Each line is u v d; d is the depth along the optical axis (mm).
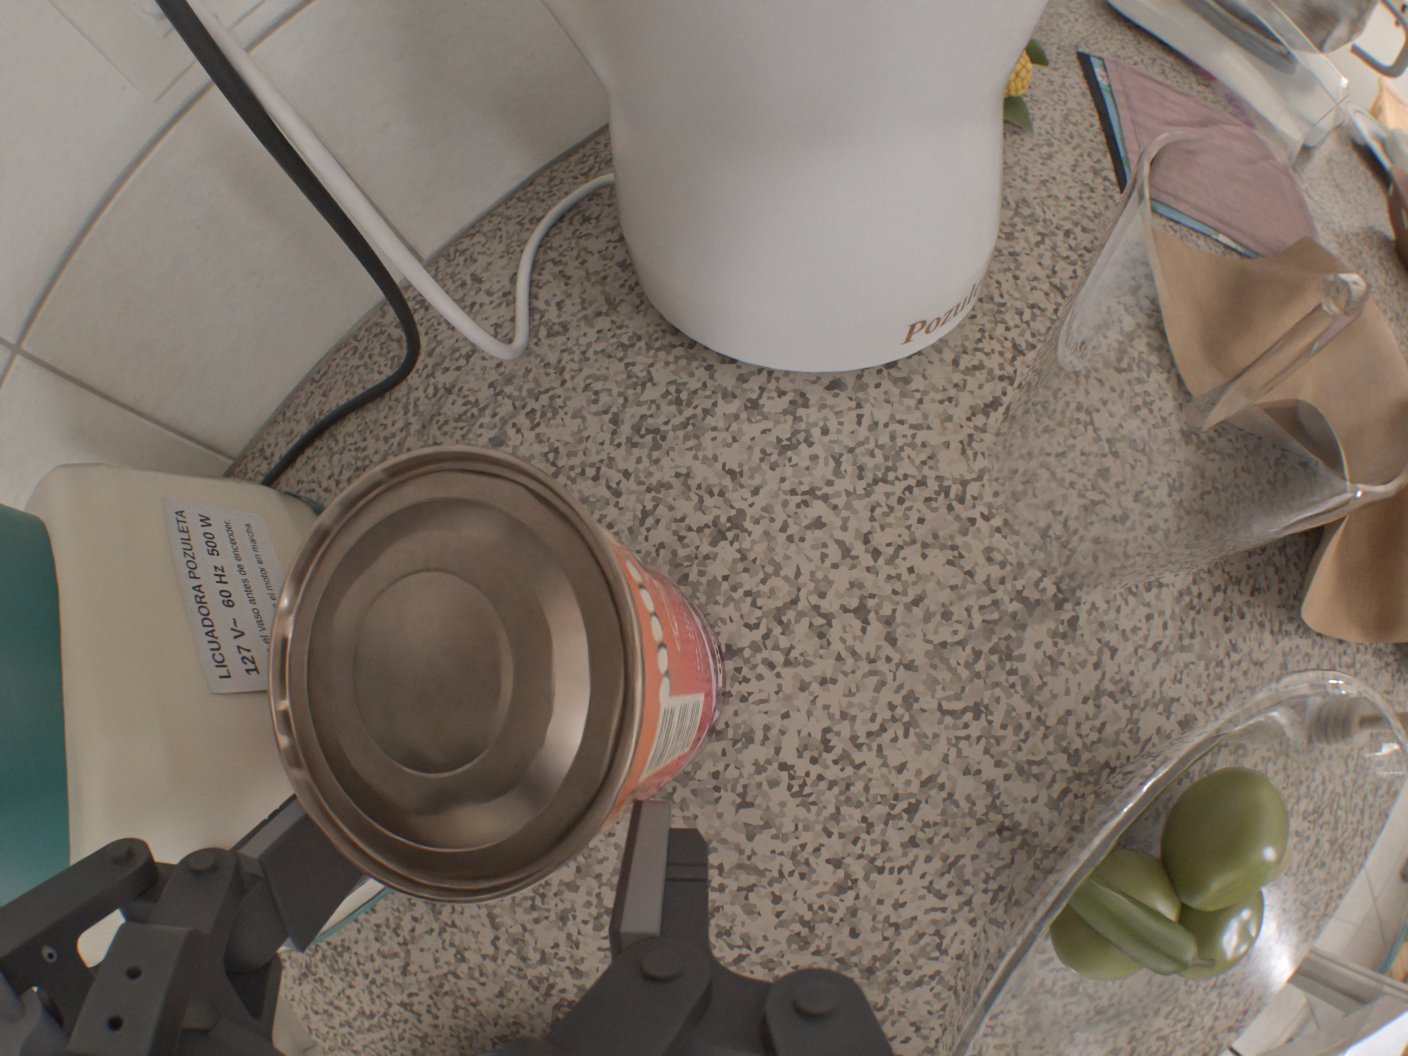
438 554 91
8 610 65
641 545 199
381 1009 174
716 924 164
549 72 210
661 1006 52
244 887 64
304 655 92
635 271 200
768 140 109
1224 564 154
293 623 96
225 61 73
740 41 80
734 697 182
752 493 196
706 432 205
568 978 167
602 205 242
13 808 53
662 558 197
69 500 96
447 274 252
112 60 74
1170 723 148
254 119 91
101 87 78
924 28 71
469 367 233
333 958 183
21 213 82
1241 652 145
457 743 83
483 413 226
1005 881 149
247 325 207
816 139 106
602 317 225
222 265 176
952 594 175
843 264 141
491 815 80
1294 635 139
